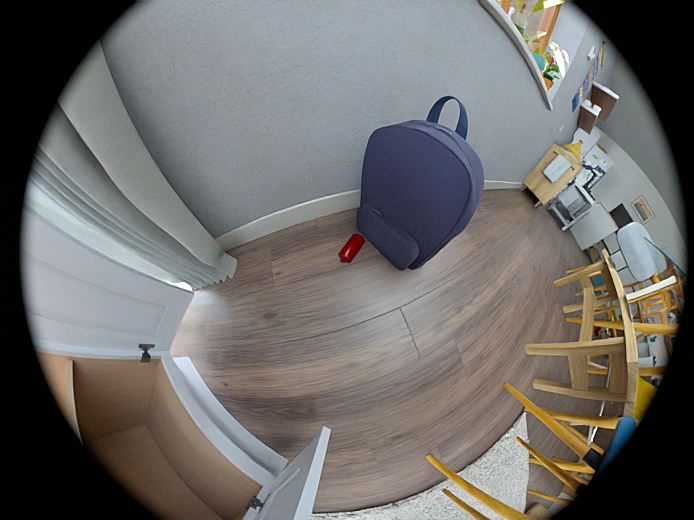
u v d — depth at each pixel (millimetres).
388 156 235
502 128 288
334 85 174
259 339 334
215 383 216
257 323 359
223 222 379
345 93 198
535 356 205
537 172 611
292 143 278
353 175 448
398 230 355
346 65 133
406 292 419
